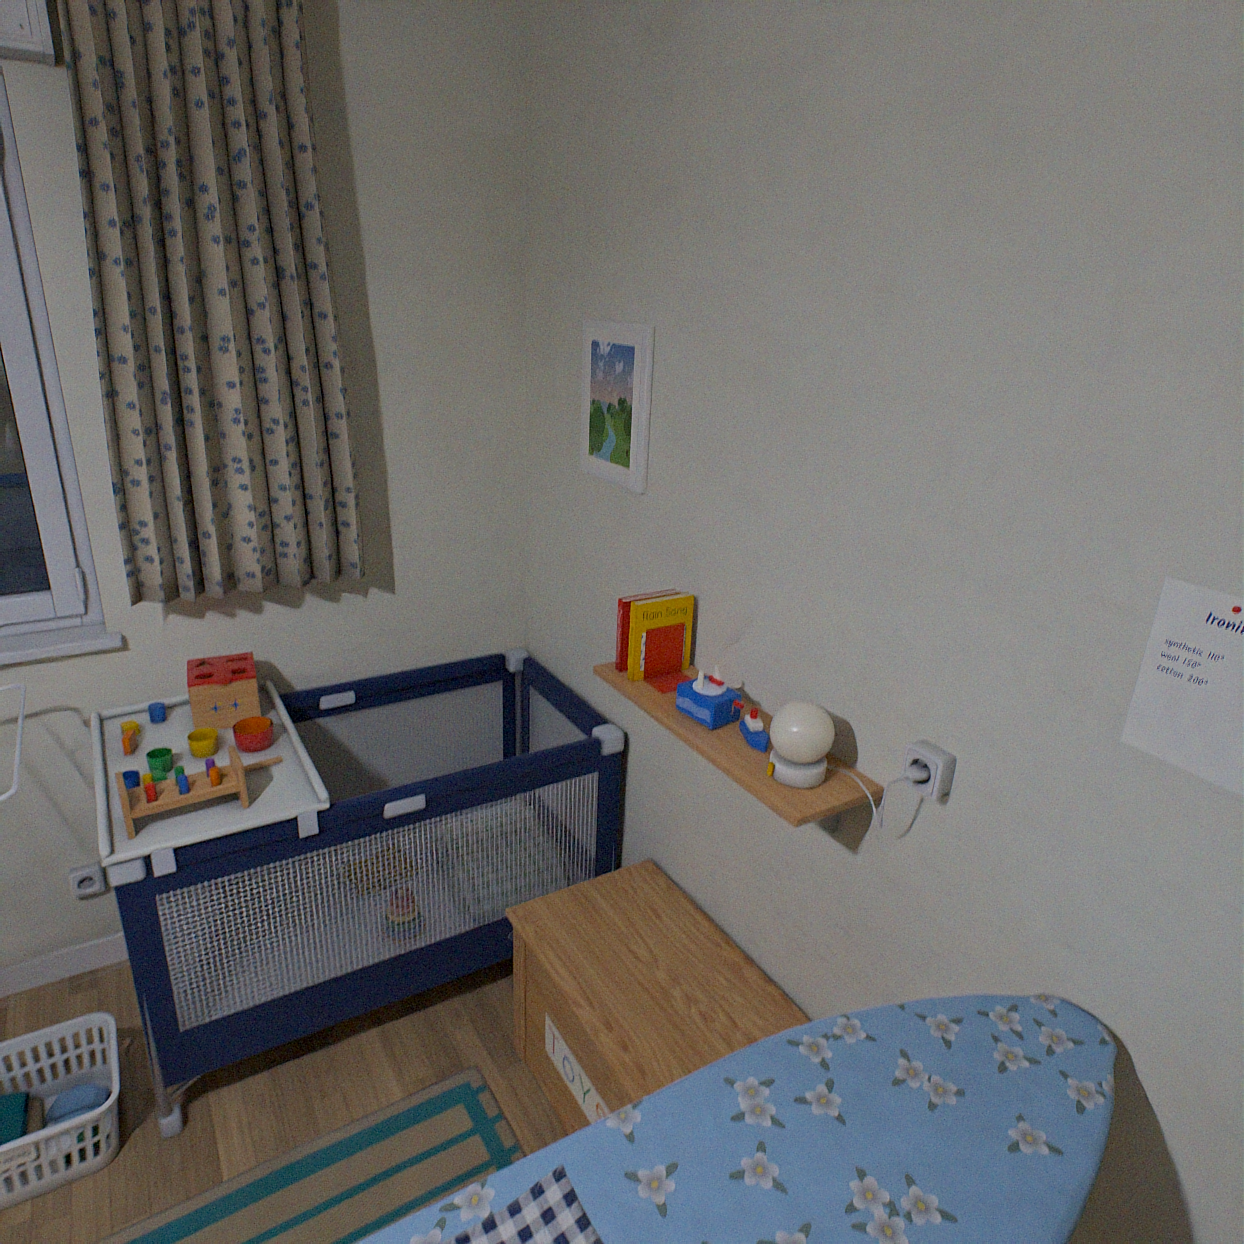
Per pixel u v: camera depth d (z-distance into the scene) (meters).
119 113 1.733
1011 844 1.316
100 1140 1.844
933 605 1.373
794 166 1.485
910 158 1.284
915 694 1.433
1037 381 1.167
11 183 1.844
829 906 1.703
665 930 2.009
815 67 1.413
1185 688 1.061
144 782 1.768
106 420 1.876
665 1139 1.018
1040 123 1.110
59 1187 1.839
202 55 1.741
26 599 2.090
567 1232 0.913
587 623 2.407
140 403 1.883
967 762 1.363
